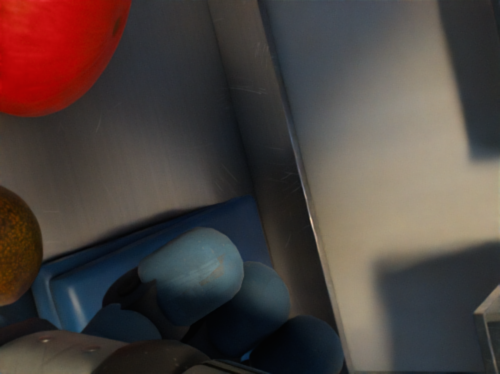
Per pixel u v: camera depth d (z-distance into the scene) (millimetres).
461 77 626
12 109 455
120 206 608
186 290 127
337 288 747
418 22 637
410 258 692
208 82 725
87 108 595
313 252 735
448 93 635
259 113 735
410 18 640
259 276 139
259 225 662
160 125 661
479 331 450
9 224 433
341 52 685
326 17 686
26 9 403
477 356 675
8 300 461
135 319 124
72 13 419
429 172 662
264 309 136
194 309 129
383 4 651
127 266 525
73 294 488
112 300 129
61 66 433
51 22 412
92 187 587
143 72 653
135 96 641
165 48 681
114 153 611
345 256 733
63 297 488
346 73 687
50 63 425
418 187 671
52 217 552
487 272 651
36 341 94
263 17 712
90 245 577
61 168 565
